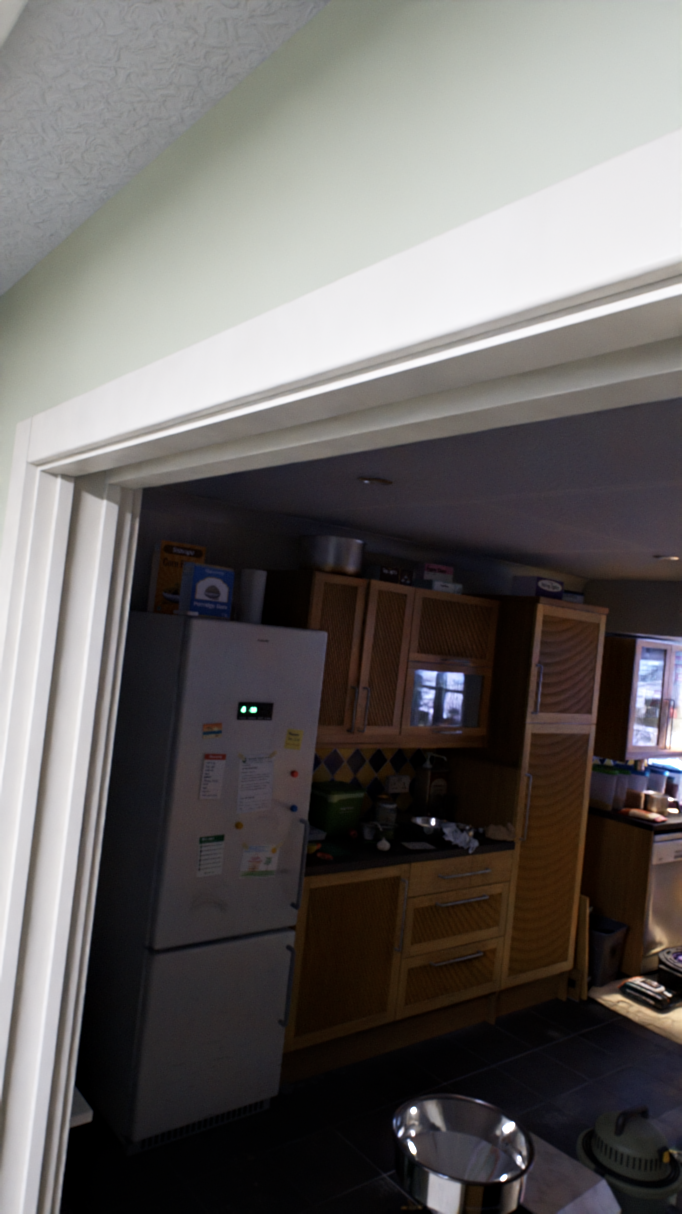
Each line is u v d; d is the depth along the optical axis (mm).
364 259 585
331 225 623
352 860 3381
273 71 720
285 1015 3041
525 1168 1466
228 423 736
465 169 512
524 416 616
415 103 558
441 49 543
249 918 2974
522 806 4059
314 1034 3291
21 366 1240
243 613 3411
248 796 2949
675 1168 2490
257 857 2984
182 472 1015
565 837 4300
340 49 639
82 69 774
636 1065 3762
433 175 536
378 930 3493
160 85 785
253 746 2956
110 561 1176
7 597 1118
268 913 3025
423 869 3642
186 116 830
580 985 4387
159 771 2841
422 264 510
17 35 737
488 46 508
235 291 732
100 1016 3001
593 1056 3803
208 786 2839
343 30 639
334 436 749
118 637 1209
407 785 4338
